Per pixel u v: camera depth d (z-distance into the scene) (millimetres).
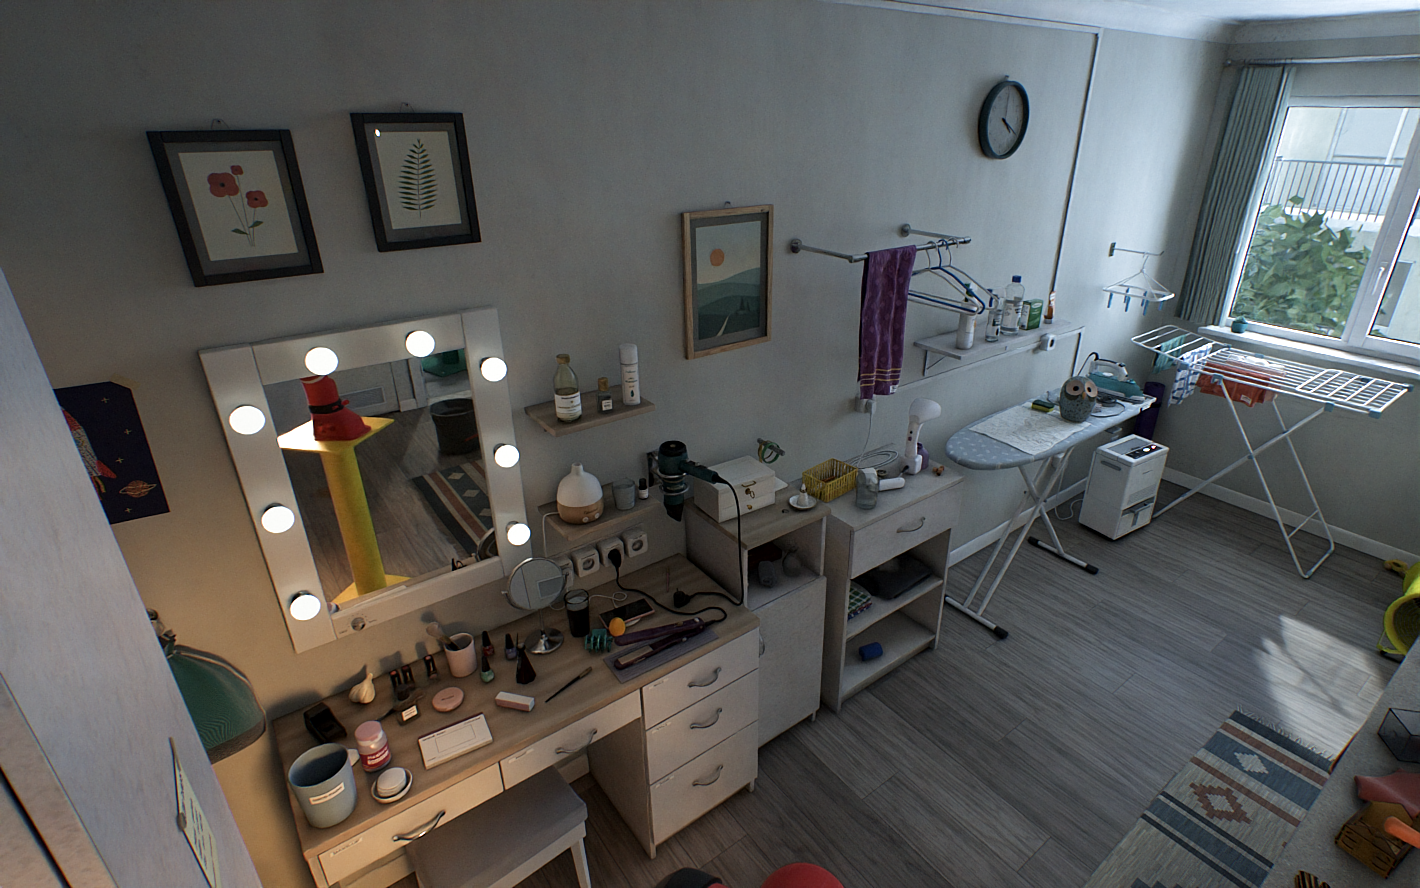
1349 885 1299
